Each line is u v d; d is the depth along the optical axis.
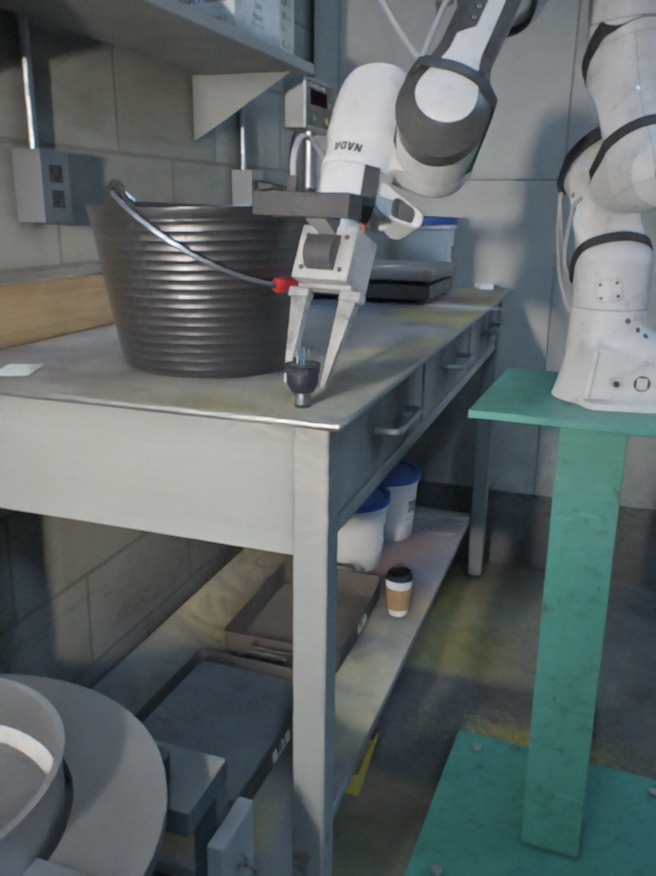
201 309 1.021
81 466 1.035
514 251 2.337
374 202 0.903
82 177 1.450
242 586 1.992
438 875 1.374
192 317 1.025
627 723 1.808
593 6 1.080
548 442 2.451
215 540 0.996
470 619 2.245
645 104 1.059
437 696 1.893
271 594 1.922
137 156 1.607
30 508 1.083
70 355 1.219
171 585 1.929
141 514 1.023
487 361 2.300
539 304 2.352
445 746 1.721
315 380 0.908
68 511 1.062
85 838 0.714
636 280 1.143
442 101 0.813
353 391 1.012
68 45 1.380
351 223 0.917
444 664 2.025
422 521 2.411
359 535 2.030
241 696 1.481
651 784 1.601
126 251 1.013
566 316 2.336
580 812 1.389
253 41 1.449
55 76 1.357
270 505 0.956
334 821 1.510
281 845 1.195
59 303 1.370
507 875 1.380
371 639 1.758
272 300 1.055
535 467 2.486
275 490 0.948
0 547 1.347
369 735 1.458
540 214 2.287
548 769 1.391
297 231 1.045
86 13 1.202
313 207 0.846
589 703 1.330
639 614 2.289
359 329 1.511
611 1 1.053
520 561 2.581
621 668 2.021
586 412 1.146
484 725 1.792
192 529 1.003
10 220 1.290
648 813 1.526
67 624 1.549
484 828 1.481
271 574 2.058
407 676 1.971
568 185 1.214
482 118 0.827
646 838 1.466
